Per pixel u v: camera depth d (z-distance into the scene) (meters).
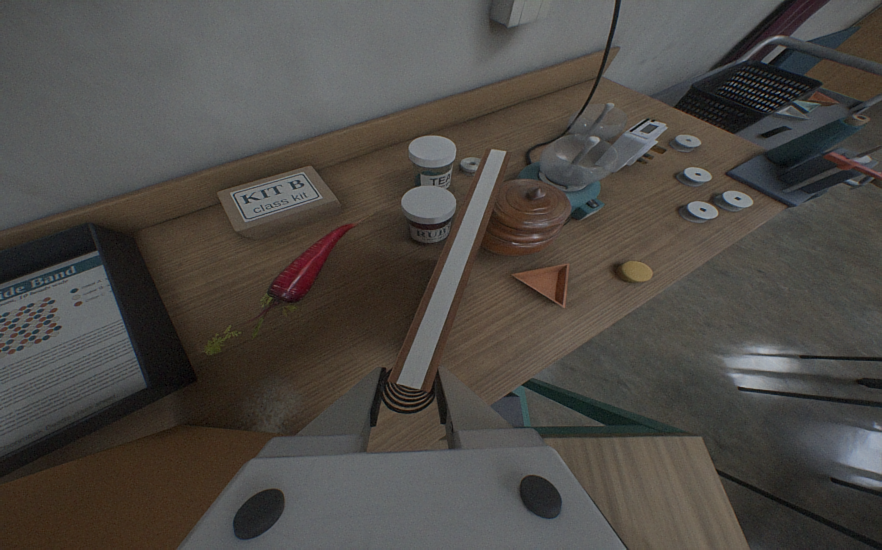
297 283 0.284
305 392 0.265
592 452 0.313
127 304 0.265
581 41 0.470
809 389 1.042
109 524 0.123
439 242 0.356
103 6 0.196
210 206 0.382
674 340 1.131
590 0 0.403
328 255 0.320
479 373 0.275
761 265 1.321
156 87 0.250
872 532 0.838
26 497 0.136
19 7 0.180
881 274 1.303
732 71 0.647
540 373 1.060
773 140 0.640
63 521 0.122
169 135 0.289
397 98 0.389
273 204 0.337
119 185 0.309
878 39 1.214
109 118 0.253
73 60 0.212
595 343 1.121
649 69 0.676
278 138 0.353
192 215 0.374
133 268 0.309
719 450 0.940
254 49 0.260
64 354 0.270
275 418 0.253
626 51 0.561
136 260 0.324
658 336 1.139
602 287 0.326
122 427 0.248
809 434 0.967
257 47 0.260
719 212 0.388
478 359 0.282
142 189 0.320
